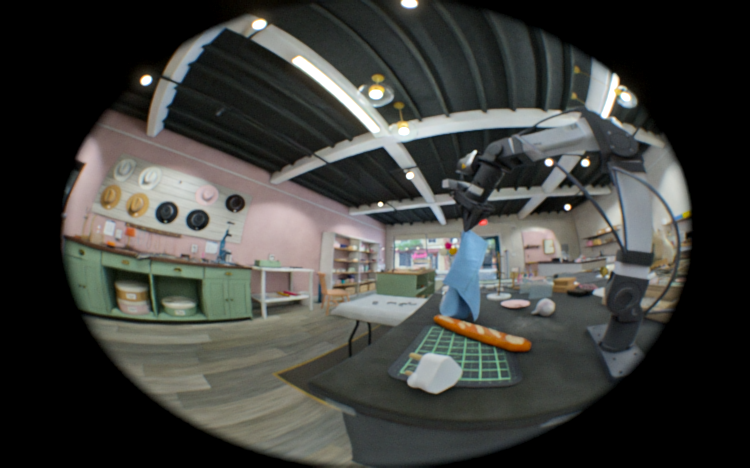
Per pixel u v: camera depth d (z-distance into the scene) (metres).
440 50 0.413
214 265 1.291
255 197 2.355
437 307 0.502
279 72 0.622
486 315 0.356
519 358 0.118
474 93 0.894
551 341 0.127
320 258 3.544
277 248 2.674
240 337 1.003
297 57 0.417
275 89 0.848
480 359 0.146
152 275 0.679
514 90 0.636
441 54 0.463
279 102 1.056
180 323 0.743
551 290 0.467
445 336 0.257
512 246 4.407
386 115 1.412
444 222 5.383
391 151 1.879
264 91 0.835
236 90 0.685
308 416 0.226
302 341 1.243
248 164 2.176
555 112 0.681
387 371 0.147
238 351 0.746
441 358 0.115
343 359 0.982
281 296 2.226
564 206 3.273
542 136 0.168
